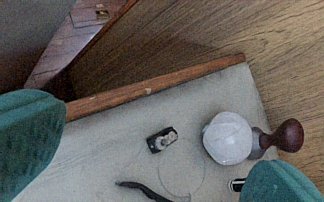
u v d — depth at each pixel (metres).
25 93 0.056
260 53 0.503
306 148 0.455
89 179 0.311
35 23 0.473
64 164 0.301
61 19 0.531
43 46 0.625
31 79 1.158
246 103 0.493
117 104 0.331
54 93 1.195
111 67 0.943
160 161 0.366
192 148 0.400
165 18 0.686
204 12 0.587
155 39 0.734
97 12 1.447
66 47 1.286
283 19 0.446
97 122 0.337
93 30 1.387
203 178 0.395
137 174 0.344
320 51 0.401
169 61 0.712
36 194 0.275
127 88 0.331
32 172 0.052
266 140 0.431
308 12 0.402
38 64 1.193
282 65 0.470
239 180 0.401
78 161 0.311
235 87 0.488
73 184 0.299
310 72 0.426
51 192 0.284
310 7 0.396
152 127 0.375
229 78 0.486
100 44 0.966
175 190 0.365
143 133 0.365
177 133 0.369
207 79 0.456
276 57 0.477
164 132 0.368
